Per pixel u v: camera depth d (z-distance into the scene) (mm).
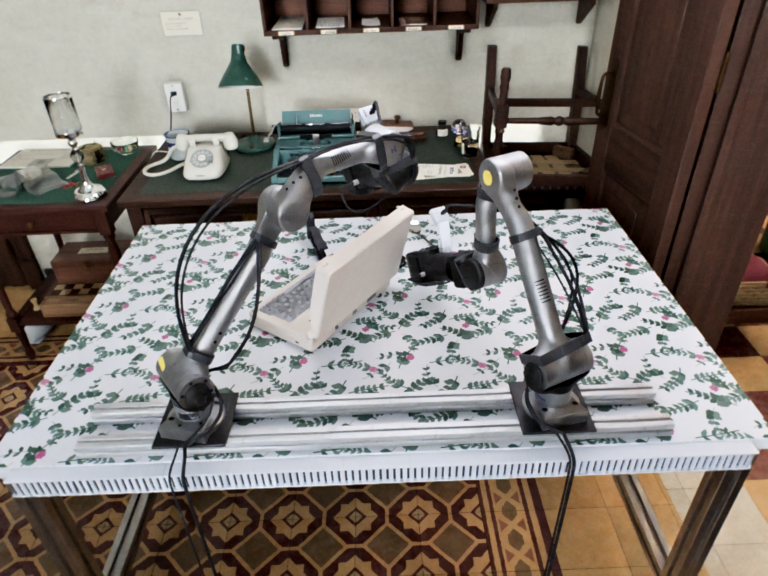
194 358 1011
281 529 1804
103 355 1319
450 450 1072
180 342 1350
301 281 1458
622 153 1884
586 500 1857
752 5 1400
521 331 1347
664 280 1848
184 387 989
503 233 1724
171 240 1747
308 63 2396
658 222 1750
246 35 2330
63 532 1214
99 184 2149
